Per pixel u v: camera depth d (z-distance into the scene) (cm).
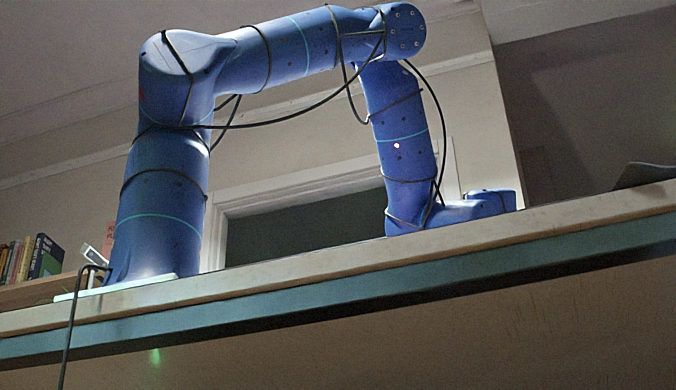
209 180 308.1
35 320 89.9
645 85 366.4
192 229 102.2
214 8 320.3
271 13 324.1
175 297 84.9
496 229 76.7
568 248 74.0
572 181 431.4
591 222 73.7
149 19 323.4
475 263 76.4
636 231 72.5
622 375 108.1
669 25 333.2
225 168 308.9
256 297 82.6
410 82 137.0
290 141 305.4
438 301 86.1
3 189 351.5
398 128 137.8
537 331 93.8
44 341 88.9
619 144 404.5
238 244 475.1
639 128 393.7
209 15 323.4
